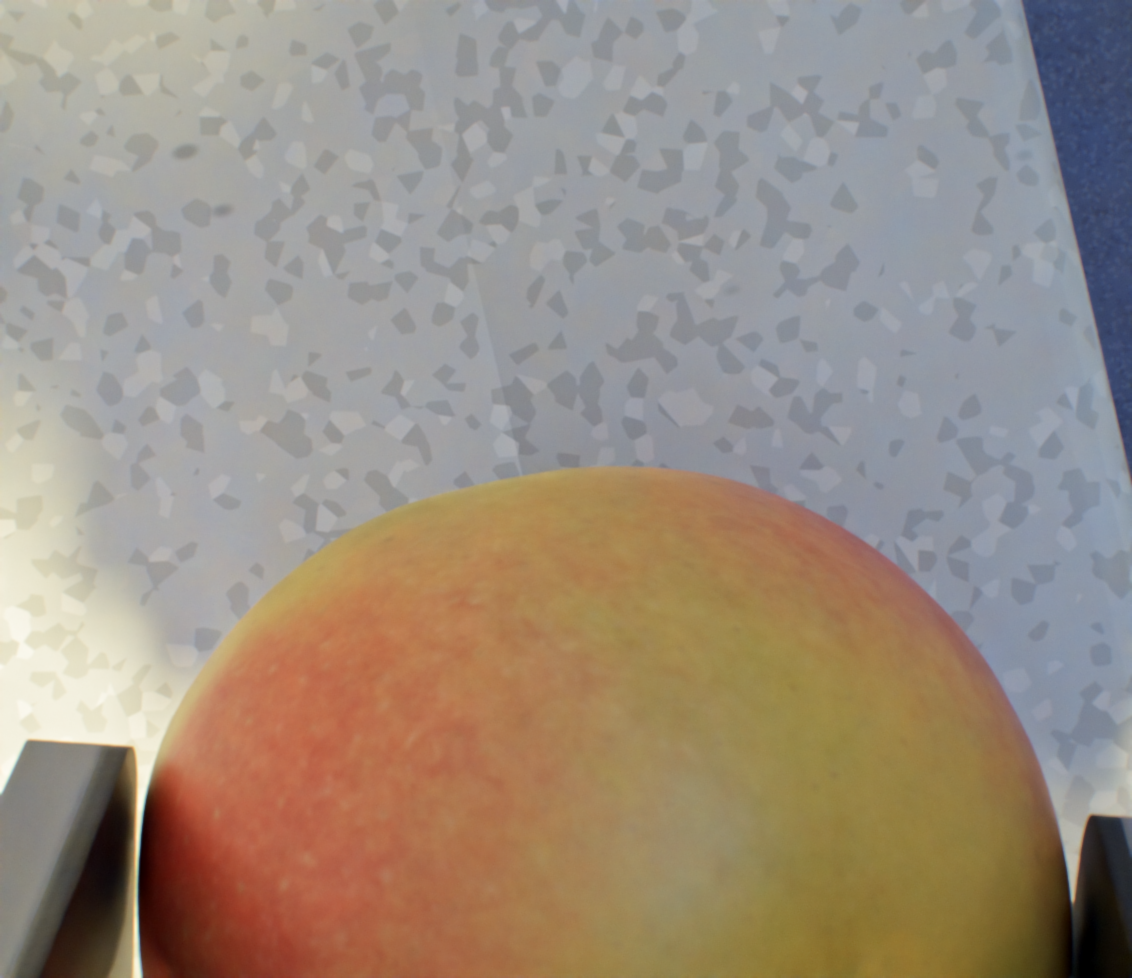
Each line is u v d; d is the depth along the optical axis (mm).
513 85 246
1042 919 204
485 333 248
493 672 197
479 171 247
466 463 248
